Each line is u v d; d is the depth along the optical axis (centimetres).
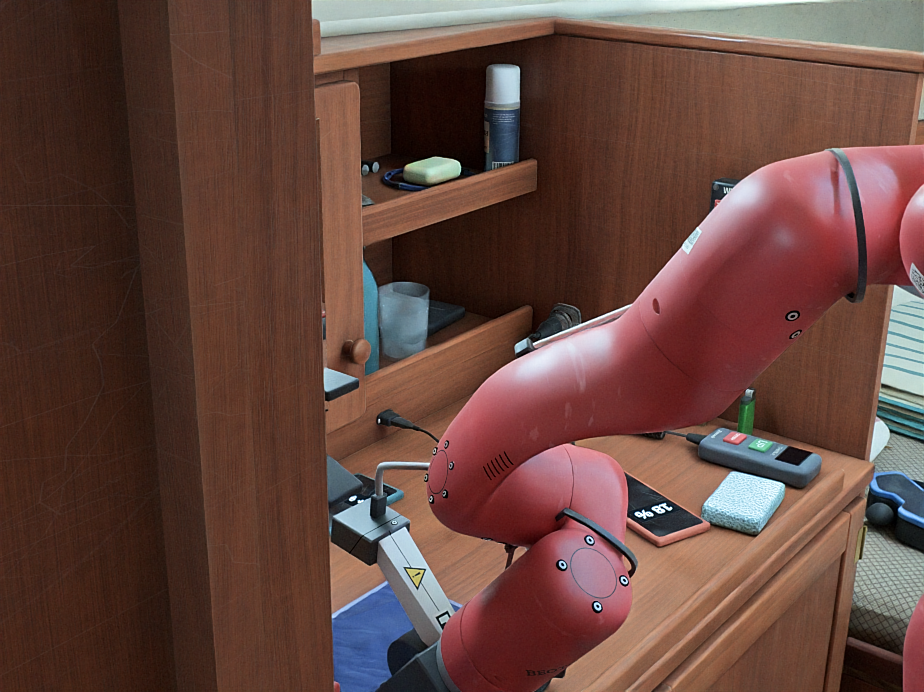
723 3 174.0
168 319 35.1
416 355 156.4
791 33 223.8
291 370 38.5
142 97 33.1
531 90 164.5
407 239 185.6
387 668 109.9
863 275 66.8
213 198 34.1
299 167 36.7
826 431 151.9
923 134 217.9
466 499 79.3
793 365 152.1
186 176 33.2
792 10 222.2
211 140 33.6
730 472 146.1
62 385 34.1
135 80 33.1
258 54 34.5
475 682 83.8
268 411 38.1
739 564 122.4
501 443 76.7
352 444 149.7
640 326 73.4
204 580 37.7
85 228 33.5
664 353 72.1
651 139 155.5
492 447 77.2
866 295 143.8
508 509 80.6
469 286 180.7
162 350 35.7
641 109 155.2
